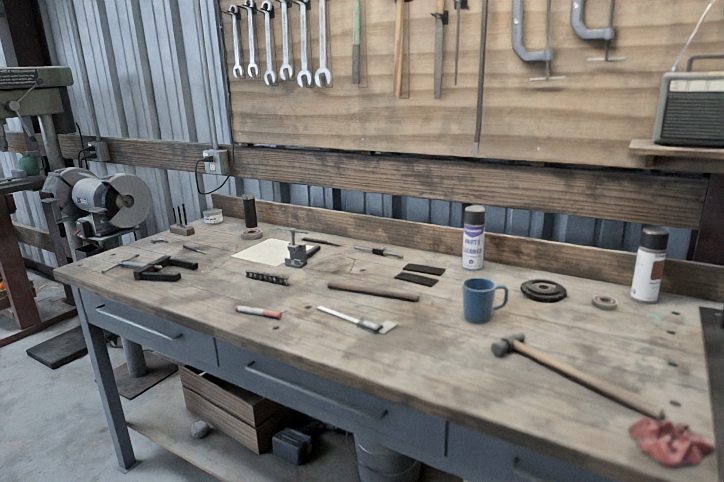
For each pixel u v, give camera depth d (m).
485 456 0.943
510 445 0.904
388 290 1.396
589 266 1.409
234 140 2.044
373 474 1.518
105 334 2.848
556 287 1.324
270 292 1.408
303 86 1.739
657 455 0.760
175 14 2.319
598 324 1.174
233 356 1.285
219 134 2.387
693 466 0.747
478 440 0.940
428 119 1.558
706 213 1.250
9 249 2.831
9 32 2.764
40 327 3.041
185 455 1.733
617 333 1.131
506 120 1.430
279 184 2.278
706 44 1.129
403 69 1.551
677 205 1.279
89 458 1.990
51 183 2.467
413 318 1.234
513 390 0.945
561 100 1.335
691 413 0.862
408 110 1.585
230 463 1.692
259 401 1.678
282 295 1.387
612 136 1.296
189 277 1.532
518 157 1.445
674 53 1.168
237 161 2.098
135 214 2.149
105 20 2.615
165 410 1.974
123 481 1.870
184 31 2.300
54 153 2.565
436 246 1.659
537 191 1.464
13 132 3.105
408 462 1.498
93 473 1.912
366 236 1.803
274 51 1.795
